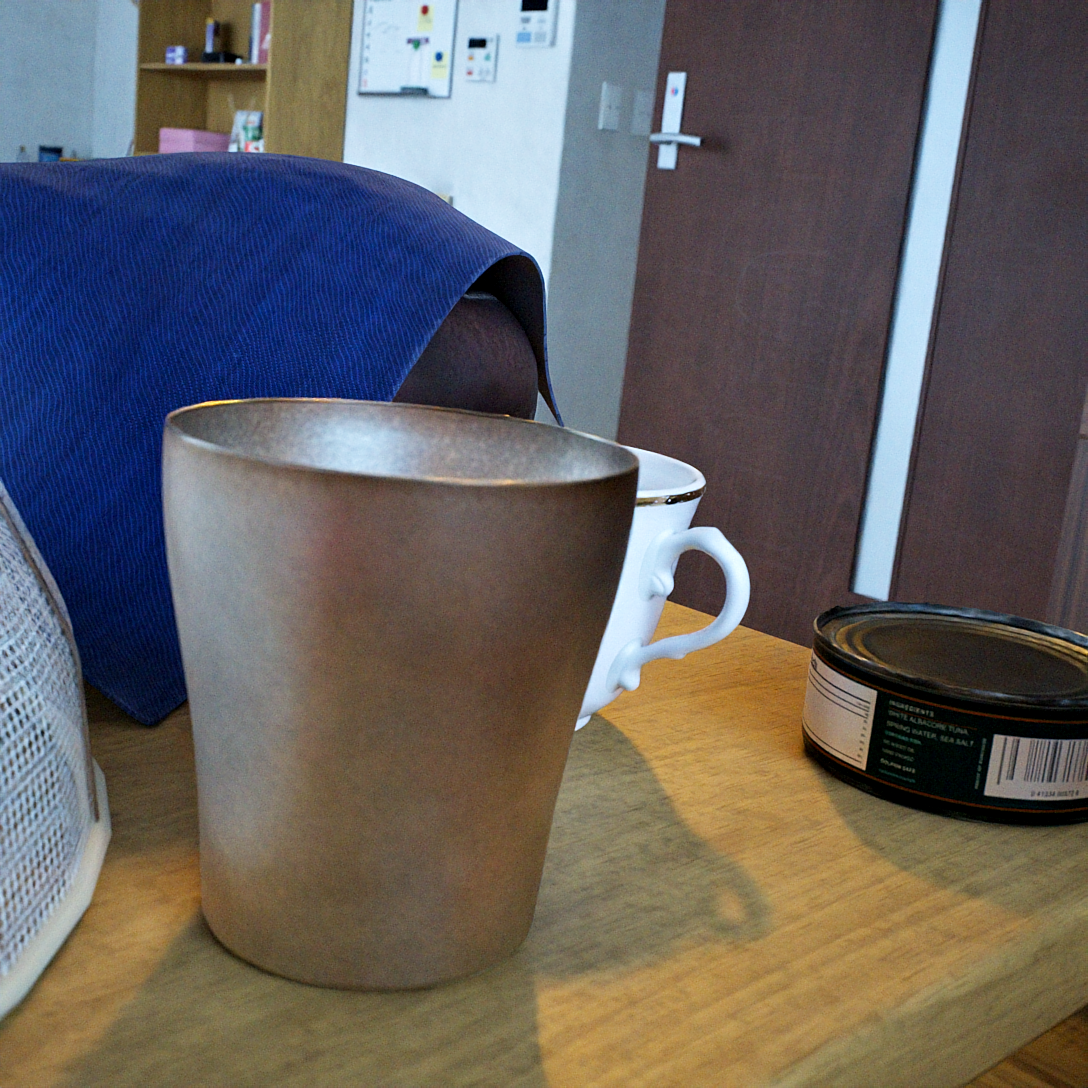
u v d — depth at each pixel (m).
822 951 0.273
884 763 0.350
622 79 3.963
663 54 2.726
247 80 4.821
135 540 0.392
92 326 0.404
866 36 2.415
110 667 0.357
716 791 0.347
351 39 4.454
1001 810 0.341
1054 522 2.248
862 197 2.445
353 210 0.425
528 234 3.973
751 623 2.687
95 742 0.337
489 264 0.422
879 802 0.351
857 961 0.271
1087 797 0.346
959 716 0.339
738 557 0.341
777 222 2.573
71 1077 0.211
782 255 2.571
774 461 2.619
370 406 0.288
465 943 0.245
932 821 0.343
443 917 0.240
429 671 0.222
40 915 0.256
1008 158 2.254
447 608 0.218
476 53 4.037
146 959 0.245
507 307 0.488
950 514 2.375
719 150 2.651
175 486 0.230
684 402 2.758
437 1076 0.221
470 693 0.226
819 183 2.504
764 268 2.601
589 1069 0.227
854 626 0.394
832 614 0.399
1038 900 0.306
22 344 0.403
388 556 0.214
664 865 0.303
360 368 0.402
